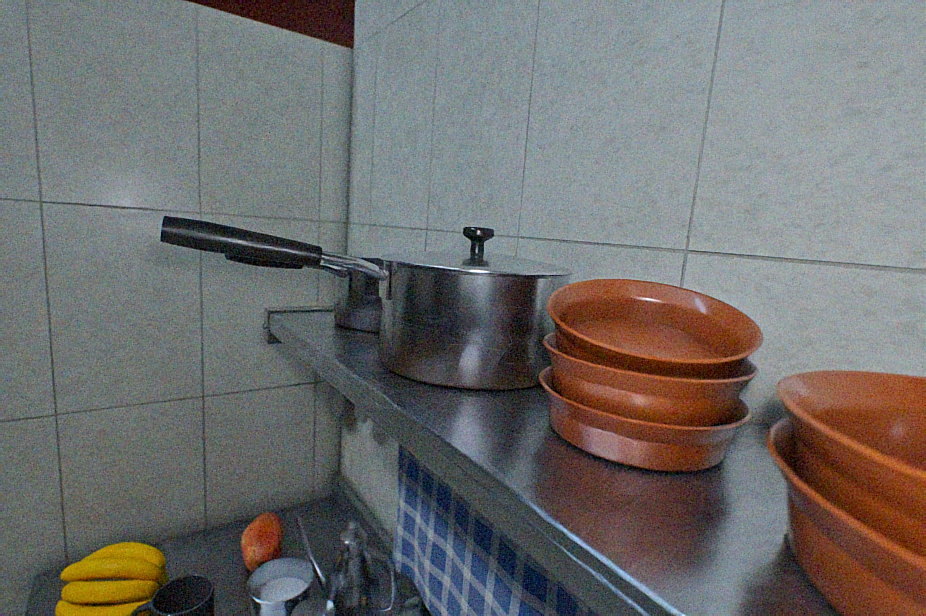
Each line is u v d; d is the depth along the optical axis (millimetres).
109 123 884
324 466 1257
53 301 883
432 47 833
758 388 421
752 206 419
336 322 692
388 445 1034
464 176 769
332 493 1269
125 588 839
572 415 329
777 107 401
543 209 628
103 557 892
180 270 990
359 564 852
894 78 340
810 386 275
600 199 552
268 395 1140
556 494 274
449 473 328
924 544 163
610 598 220
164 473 1041
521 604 582
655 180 495
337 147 1130
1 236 828
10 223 832
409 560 830
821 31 374
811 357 387
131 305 953
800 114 387
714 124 443
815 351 385
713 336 376
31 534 926
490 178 716
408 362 454
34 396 891
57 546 953
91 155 877
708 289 454
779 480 311
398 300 457
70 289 894
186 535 1080
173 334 1004
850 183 362
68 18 828
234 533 1098
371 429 1105
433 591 748
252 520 1149
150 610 779
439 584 735
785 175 398
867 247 355
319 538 1102
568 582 241
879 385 290
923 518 162
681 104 469
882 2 344
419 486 786
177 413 1034
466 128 760
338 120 1120
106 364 946
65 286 889
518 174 665
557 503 265
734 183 431
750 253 422
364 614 849
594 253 562
